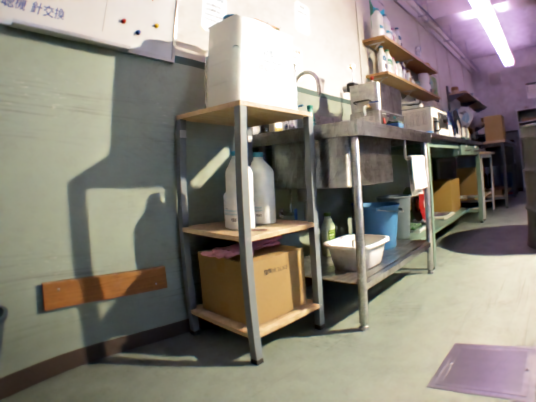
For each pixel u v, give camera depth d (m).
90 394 0.707
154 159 1.253
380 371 0.915
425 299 1.519
